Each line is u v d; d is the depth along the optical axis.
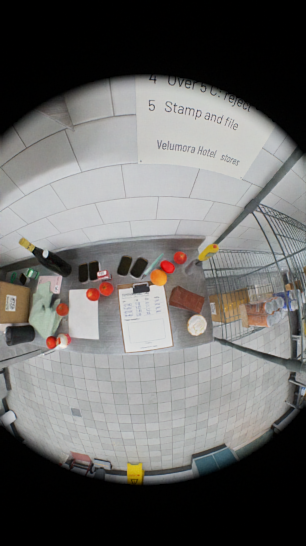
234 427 0.730
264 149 0.090
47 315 0.436
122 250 0.528
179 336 0.442
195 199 0.283
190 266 0.449
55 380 1.032
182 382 1.084
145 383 1.090
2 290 0.306
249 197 0.236
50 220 0.289
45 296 0.449
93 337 0.438
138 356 1.194
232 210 0.307
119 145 0.137
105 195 0.256
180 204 0.307
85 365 1.138
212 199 0.276
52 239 0.385
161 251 0.550
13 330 0.305
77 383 1.051
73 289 0.497
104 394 1.027
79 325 0.450
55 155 0.120
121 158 0.165
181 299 0.445
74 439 0.690
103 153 0.148
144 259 0.520
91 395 1.010
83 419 0.863
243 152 0.115
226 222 0.375
